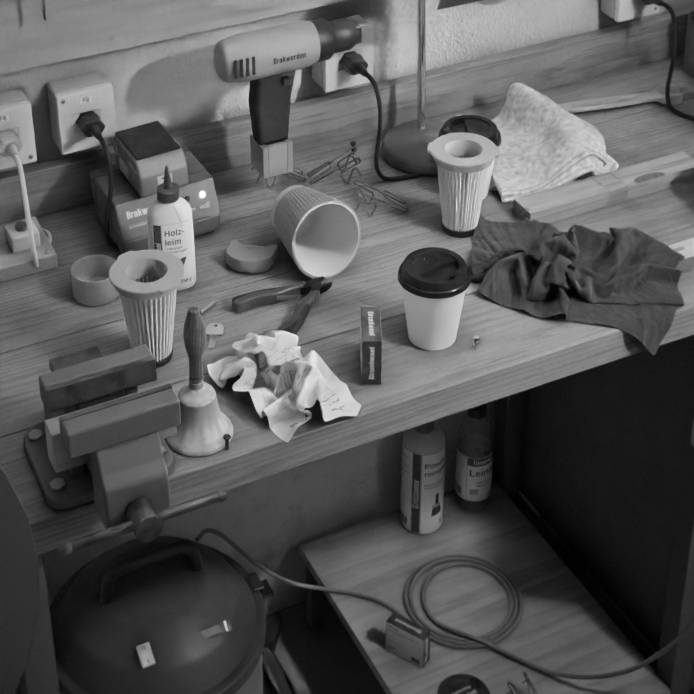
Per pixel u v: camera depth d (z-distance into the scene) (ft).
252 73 6.518
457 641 7.873
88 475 5.286
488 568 8.323
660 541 7.639
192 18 6.754
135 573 7.180
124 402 4.974
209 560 7.312
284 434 5.504
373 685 8.361
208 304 6.232
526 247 6.575
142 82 6.922
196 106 7.116
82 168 6.896
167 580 7.132
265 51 6.509
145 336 5.803
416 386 5.755
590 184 6.895
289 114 6.753
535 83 7.860
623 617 8.113
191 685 6.854
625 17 7.802
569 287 6.178
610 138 7.428
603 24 7.991
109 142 6.785
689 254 6.398
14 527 2.663
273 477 8.400
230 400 5.709
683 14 8.105
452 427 8.858
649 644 8.575
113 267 5.790
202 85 7.068
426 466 8.337
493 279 6.265
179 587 7.098
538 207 6.730
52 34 6.491
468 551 8.468
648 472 7.604
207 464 5.395
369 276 6.419
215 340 6.034
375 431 5.683
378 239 6.674
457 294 5.788
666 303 6.181
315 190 6.518
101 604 7.038
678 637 7.109
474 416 8.449
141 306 5.709
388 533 8.607
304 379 5.536
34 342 6.066
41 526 5.176
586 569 9.086
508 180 6.982
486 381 5.828
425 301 5.805
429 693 7.615
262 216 6.869
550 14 7.800
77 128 6.684
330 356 5.933
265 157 6.765
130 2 6.586
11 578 2.711
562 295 6.123
